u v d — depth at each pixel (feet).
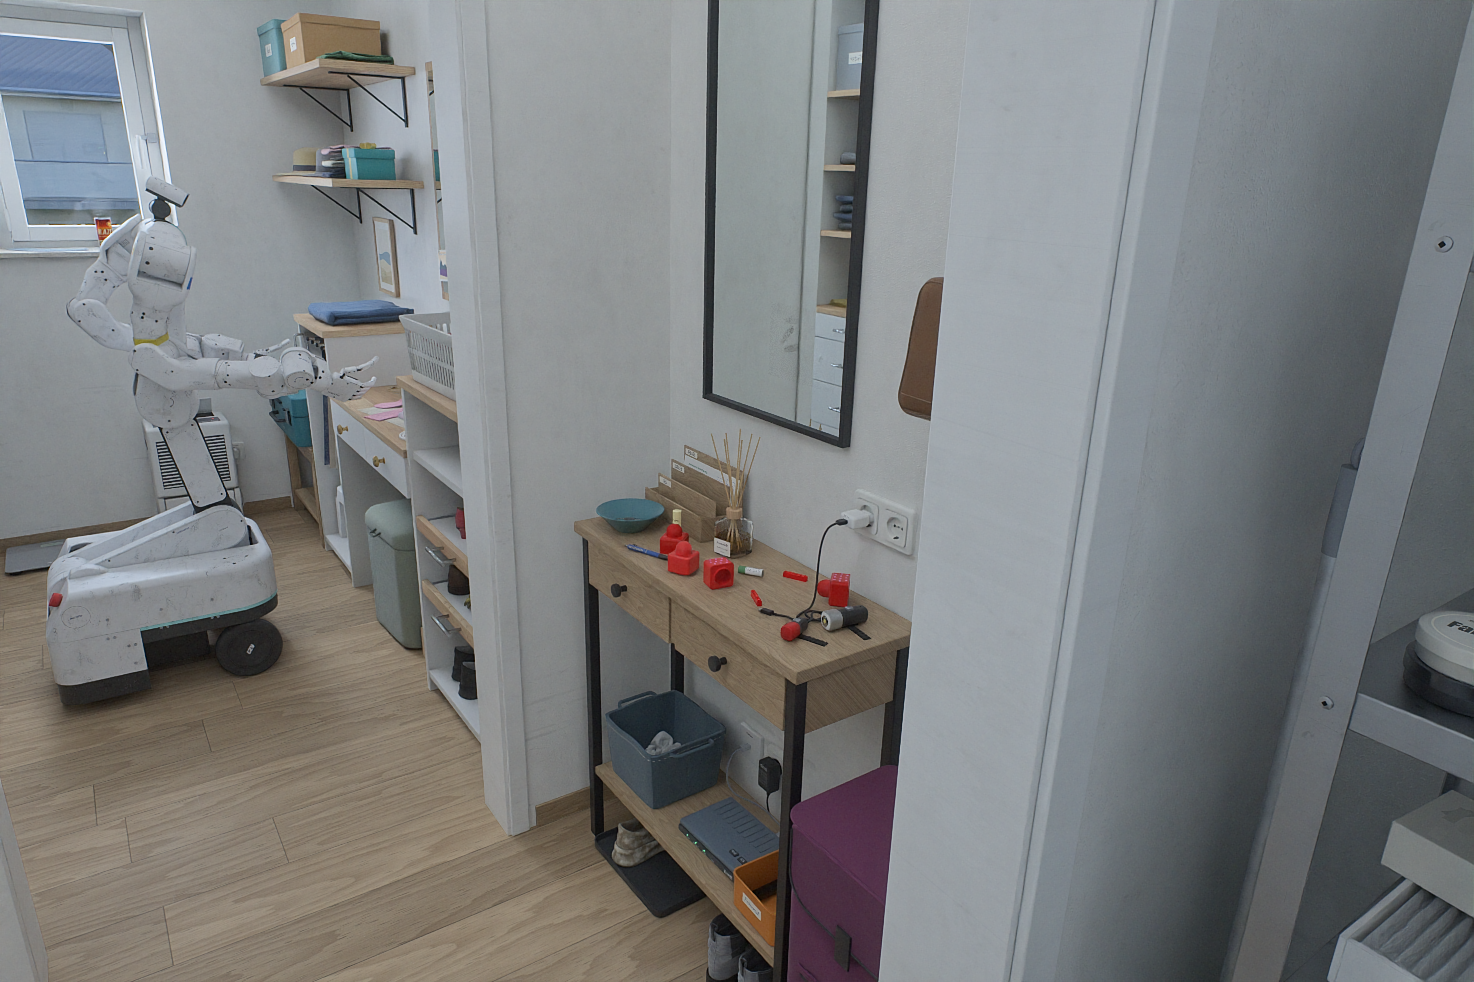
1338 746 2.163
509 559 6.748
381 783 8.040
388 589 10.294
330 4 12.929
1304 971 2.746
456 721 8.977
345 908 6.673
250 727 8.783
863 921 4.217
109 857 7.093
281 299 13.588
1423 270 1.877
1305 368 2.824
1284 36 2.282
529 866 7.130
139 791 7.846
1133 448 2.324
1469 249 1.811
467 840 7.387
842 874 4.289
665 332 7.006
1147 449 2.442
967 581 2.644
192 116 12.383
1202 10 2.007
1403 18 2.586
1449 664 2.030
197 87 12.328
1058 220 2.217
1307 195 2.552
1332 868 3.653
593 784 7.308
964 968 2.923
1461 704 2.029
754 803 6.859
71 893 6.735
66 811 7.579
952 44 4.487
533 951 6.353
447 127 5.990
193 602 9.097
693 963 6.294
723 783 7.093
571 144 6.200
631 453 7.127
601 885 6.961
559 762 7.541
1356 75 2.526
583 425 6.826
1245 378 2.633
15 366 12.039
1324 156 2.547
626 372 6.910
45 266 11.934
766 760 6.707
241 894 6.773
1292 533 3.094
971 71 2.349
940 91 4.592
